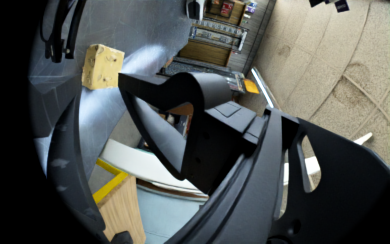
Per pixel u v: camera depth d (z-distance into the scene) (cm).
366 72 51.2
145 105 5.8
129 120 140.2
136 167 8.5
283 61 212.5
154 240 53.3
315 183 76.5
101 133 7.7
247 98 364.6
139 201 110.0
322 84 114.2
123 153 8.9
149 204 114.4
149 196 128.1
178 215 117.0
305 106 138.8
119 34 8.6
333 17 88.6
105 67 6.5
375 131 32.4
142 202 111.3
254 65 361.6
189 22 38.8
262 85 275.3
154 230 72.5
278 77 222.7
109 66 7.0
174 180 9.1
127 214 12.4
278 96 211.2
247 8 259.7
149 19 13.6
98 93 7.3
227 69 273.5
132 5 8.5
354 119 60.6
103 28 5.9
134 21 10.3
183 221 109.1
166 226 89.2
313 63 133.7
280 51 227.1
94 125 6.6
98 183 48.5
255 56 365.3
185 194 152.3
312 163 14.0
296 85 166.6
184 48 347.8
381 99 31.8
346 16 66.5
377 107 35.5
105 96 8.5
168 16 19.8
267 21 297.7
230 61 380.4
